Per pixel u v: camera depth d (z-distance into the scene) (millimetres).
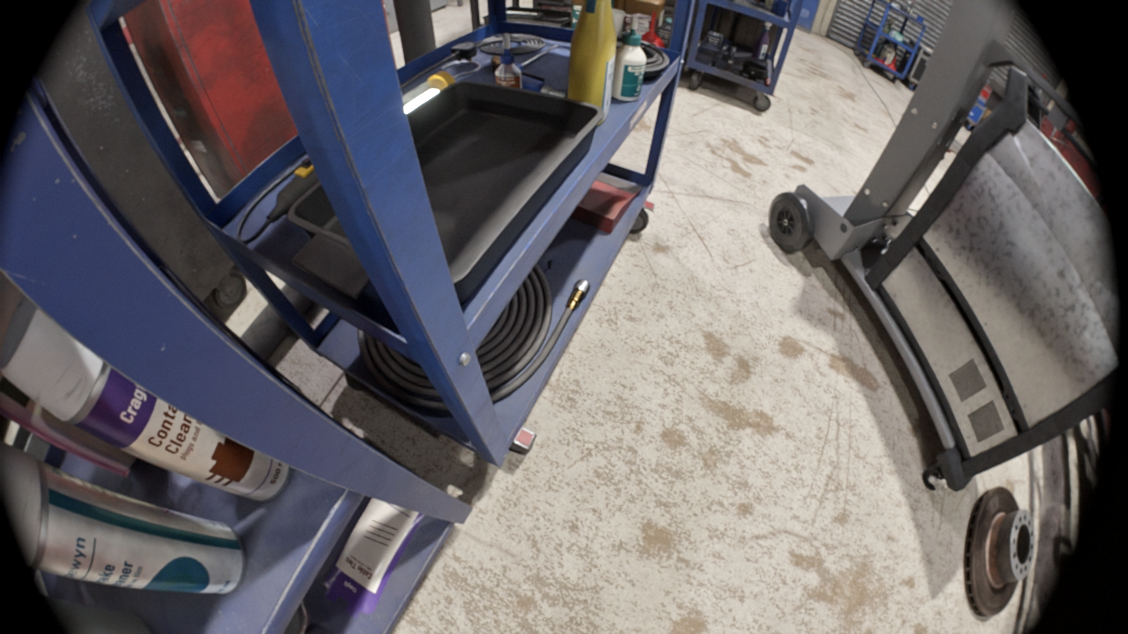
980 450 506
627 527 688
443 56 702
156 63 494
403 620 578
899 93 2466
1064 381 276
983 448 498
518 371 708
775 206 1040
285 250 406
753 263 1047
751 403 821
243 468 210
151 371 83
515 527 690
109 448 211
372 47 111
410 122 472
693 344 904
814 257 1073
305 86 106
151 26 379
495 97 517
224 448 192
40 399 68
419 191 179
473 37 748
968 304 537
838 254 908
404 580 493
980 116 2199
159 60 479
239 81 617
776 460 747
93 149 349
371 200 152
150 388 84
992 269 455
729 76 1500
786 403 818
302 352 882
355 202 156
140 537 125
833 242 900
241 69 603
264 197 467
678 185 1225
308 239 414
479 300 366
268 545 231
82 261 51
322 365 864
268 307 838
